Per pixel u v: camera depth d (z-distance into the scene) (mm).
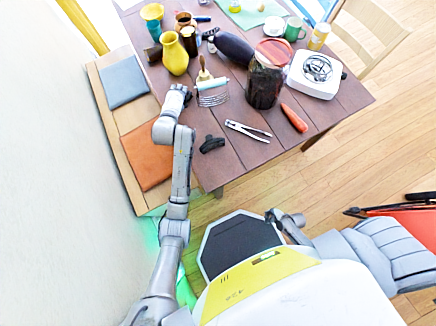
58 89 870
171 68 829
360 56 941
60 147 693
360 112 1628
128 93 1211
